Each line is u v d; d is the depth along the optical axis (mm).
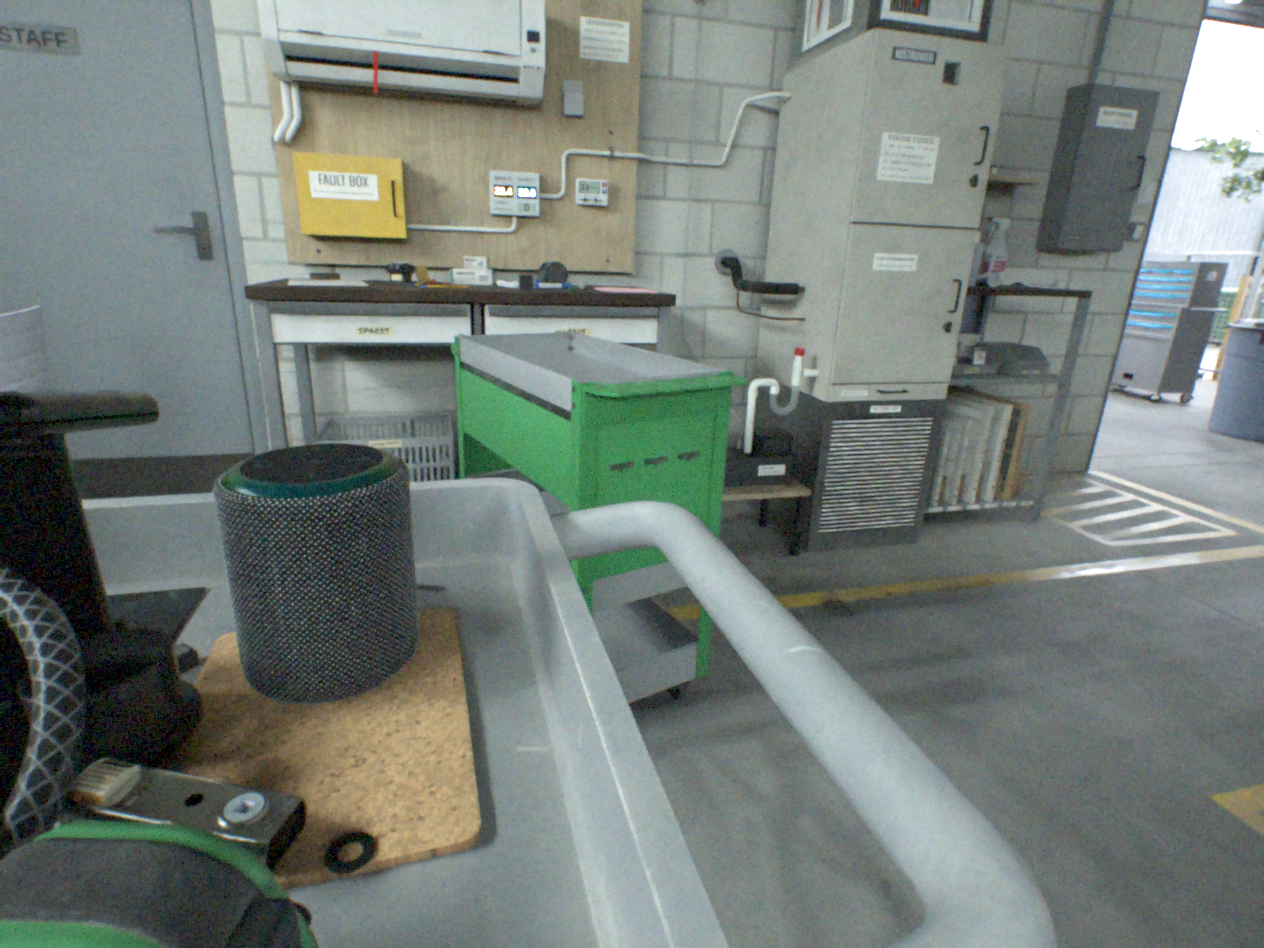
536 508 414
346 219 2102
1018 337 3070
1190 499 3051
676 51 2340
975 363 2566
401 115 2138
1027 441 3269
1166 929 1046
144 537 406
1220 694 1637
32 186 2016
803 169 2269
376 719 300
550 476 1304
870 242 2044
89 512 394
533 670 346
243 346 2277
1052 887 1110
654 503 435
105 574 406
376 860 231
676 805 1251
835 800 1275
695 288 2614
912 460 2479
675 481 1319
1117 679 1684
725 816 1230
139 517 402
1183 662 1767
